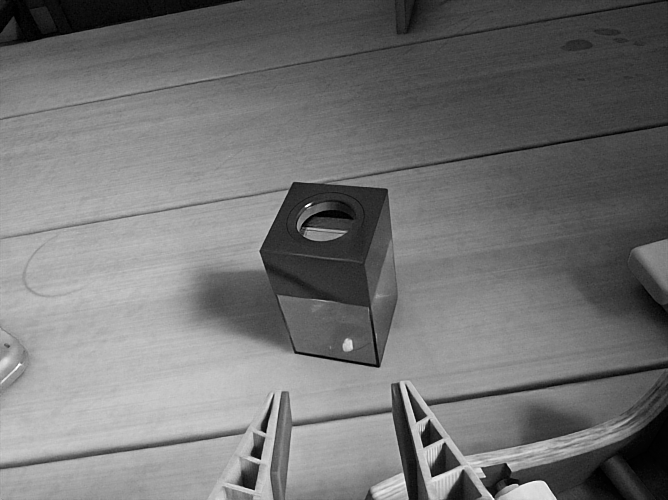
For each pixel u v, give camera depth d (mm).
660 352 256
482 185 352
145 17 2233
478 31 494
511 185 348
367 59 485
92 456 262
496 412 248
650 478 213
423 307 294
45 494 251
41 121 494
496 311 285
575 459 193
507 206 336
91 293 336
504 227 325
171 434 264
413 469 117
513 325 278
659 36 444
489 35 484
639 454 220
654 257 257
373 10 552
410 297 299
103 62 560
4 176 440
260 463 116
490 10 516
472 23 503
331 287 235
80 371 297
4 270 362
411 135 399
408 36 503
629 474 203
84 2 2177
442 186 357
